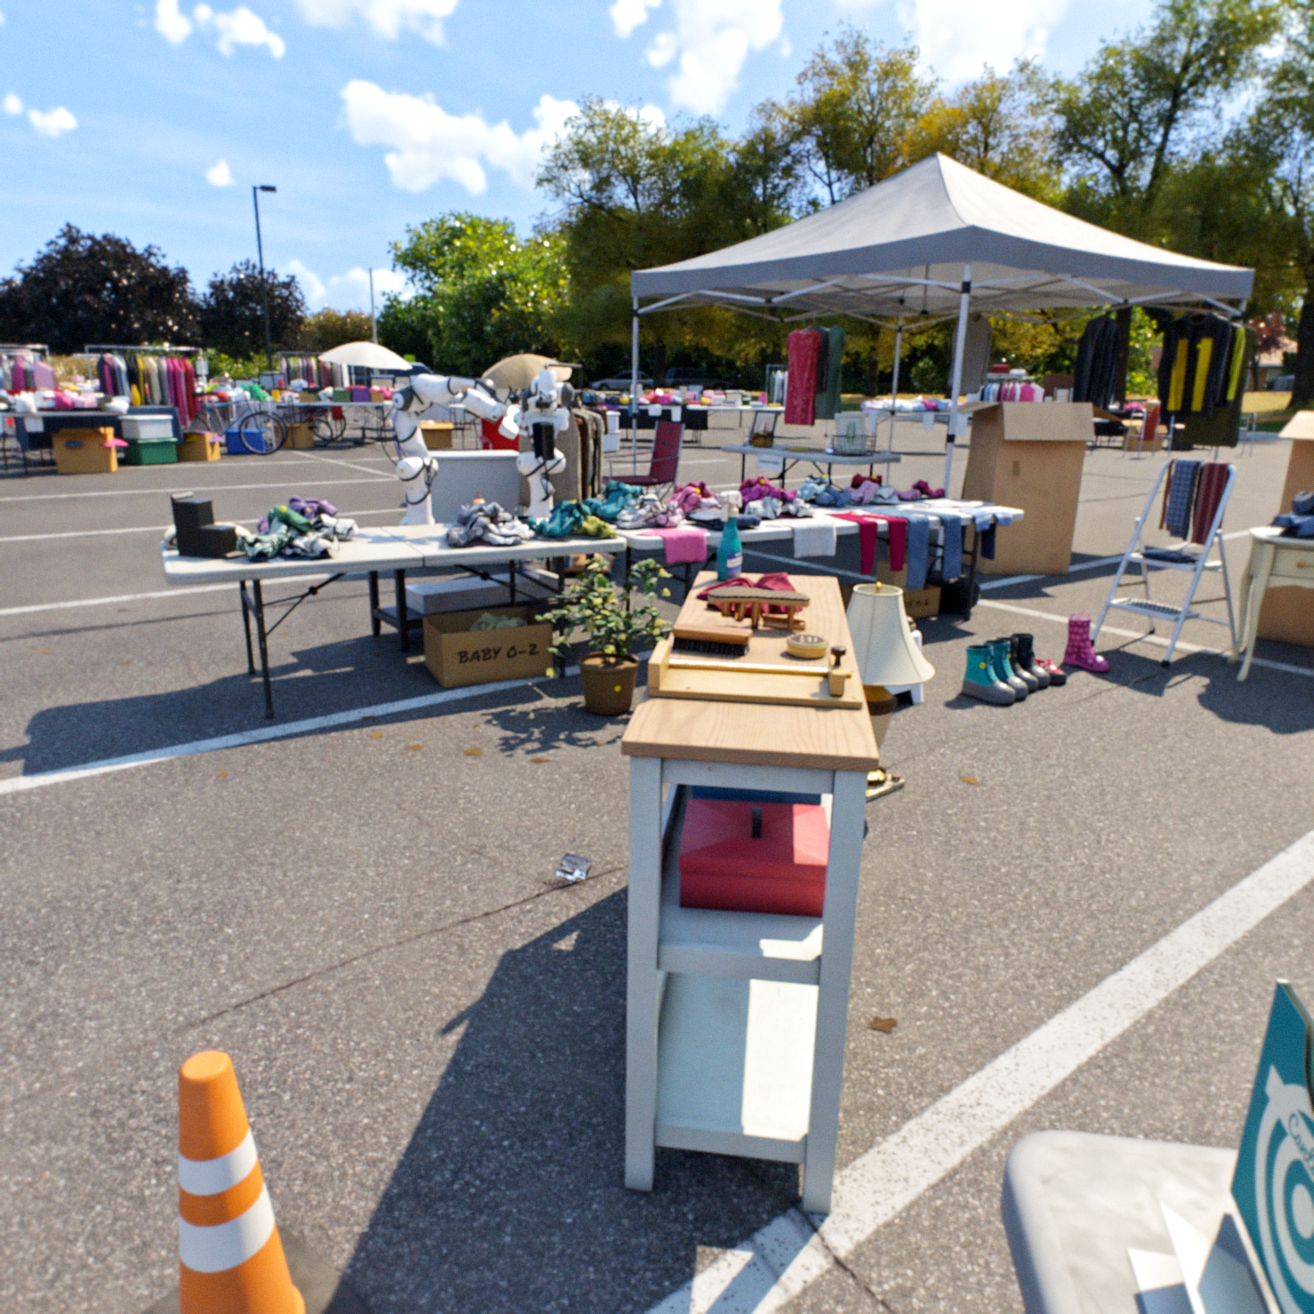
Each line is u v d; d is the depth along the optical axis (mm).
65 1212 1514
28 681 4073
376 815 2888
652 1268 1434
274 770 3203
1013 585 6307
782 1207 1543
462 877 2540
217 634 4844
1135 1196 675
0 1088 1772
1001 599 5894
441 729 3596
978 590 5473
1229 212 31385
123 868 2559
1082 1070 1861
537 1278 1415
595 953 2214
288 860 2614
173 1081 1796
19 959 2159
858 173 43452
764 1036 1763
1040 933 2322
